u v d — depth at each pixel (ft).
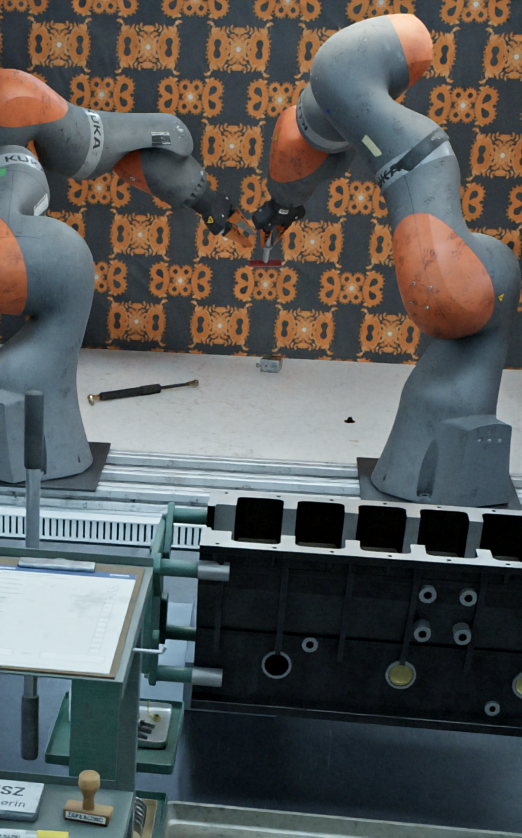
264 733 11.596
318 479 9.729
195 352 12.910
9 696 12.076
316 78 8.966
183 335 12.861
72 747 8.371
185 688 11.827
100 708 8.238
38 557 6.863
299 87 11.892
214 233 11.038
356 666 7.821
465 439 9.015
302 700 7.940
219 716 11.828
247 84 11.935
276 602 7.625
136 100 12.100
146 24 11.847
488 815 10.595
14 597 6.435
